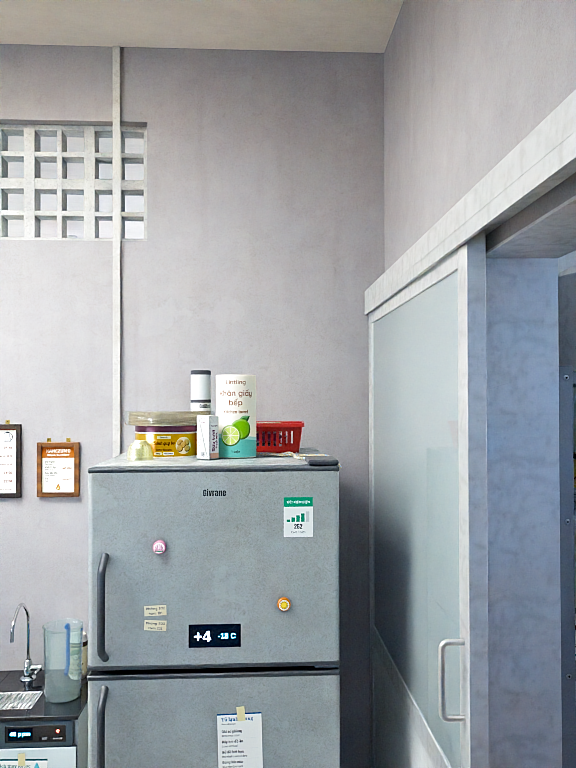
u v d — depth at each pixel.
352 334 2.443
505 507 1.403
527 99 1.178
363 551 2.436
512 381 1.407
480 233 1.319
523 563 1.404
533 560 1.405
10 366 2.383
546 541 1.407
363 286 2.448
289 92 2.443
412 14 2.022
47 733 1.990
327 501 1.735
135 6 2.169
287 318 2.433
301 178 2.441
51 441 2.387
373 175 2.454
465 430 1.326
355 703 2.428
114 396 2.385
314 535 1.732
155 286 2.411
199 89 2.427
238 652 1.719
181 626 1.713
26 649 2.374
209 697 1.715
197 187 2.423
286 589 1.727
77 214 2.441
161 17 2.231
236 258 2.426
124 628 1.706
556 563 1.407
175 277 2.415
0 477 2.370
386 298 2.042
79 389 2.394
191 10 2.191
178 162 2.420
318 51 2.450
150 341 2.408
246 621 1.721
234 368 2.421
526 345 1.410
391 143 2.328
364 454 2.440
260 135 2.436
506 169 1.076
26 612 2.236
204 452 1.923
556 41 1.066
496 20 1.328
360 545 2.435
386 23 2.269
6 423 2.378
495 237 1.333
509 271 1.410
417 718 1.720
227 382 1.955
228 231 2.426
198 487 1.720
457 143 1.580
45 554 2.381
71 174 3.785
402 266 1.822
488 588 1.400
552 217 1.094
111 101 2.412
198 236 2.421
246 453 1.958
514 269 1.410
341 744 2.423
